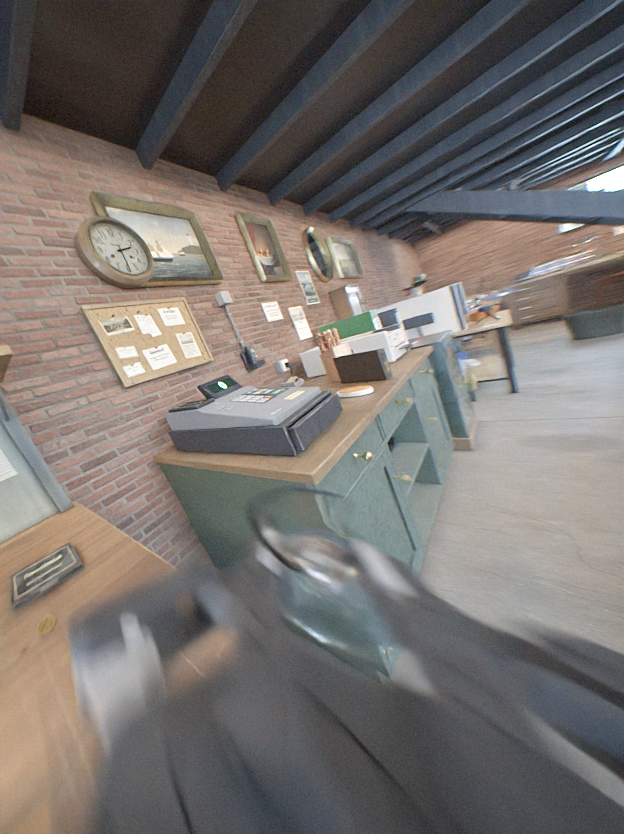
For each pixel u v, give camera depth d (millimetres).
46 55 688
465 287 4186
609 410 1374
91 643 63
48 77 734
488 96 1393
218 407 695
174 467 835
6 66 641
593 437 1221
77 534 516
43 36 652
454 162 1951
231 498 692
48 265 786
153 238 1029
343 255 2276
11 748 205
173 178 1158
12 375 691
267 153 1291
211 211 1288
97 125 904
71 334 800
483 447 1402
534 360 2393
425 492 1097
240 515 700
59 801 169
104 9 640
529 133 1878
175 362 996
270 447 579
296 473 486
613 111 1924
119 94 832
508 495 1056
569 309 3379
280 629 56
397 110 1283
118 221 878
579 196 1891
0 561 507
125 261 900
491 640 56
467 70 1177
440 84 1208
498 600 728
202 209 1249
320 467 479
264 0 718
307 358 1395
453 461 1368
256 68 885
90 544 464
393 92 1133
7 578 440
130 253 917
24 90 688
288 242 1729
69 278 819
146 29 700
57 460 727
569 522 876
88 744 192
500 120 1650
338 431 607
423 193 2331
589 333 2482
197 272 1151
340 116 1207
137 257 933
